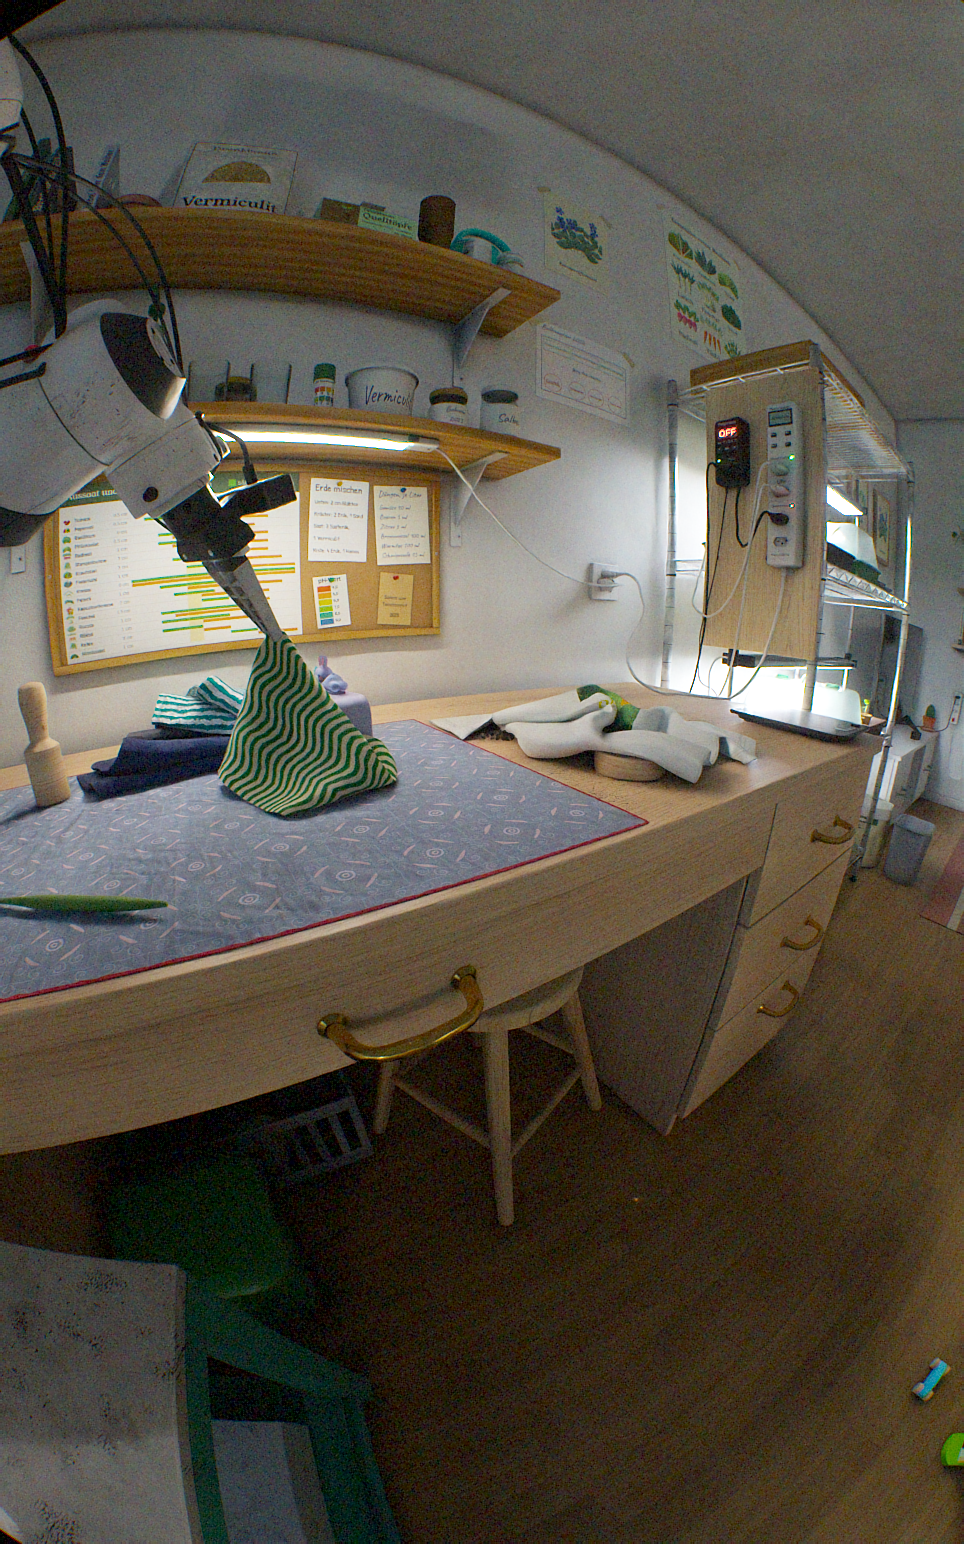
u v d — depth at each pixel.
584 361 0.911
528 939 0.356
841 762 0.625
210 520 0.335
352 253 0.475
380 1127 0.794
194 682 0.712
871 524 2.050
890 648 1.897
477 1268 0.557
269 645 0.452
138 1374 0.087
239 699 0.536
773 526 0.877
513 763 0.548
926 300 0.946
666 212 0.851
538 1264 0.565
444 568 0.906
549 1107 0.720
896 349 1.364
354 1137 0.782
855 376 1.675
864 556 2.058
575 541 1.056
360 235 0.434
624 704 0.652
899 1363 0.270
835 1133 0.734
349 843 0.356
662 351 1.018
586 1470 0.236
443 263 0.529
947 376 1.392
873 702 1.902
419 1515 0.163
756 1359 0.361
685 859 0.450
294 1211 0.617
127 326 0.156
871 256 0.846
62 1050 0.180
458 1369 0.392
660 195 0.817
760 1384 0.320
